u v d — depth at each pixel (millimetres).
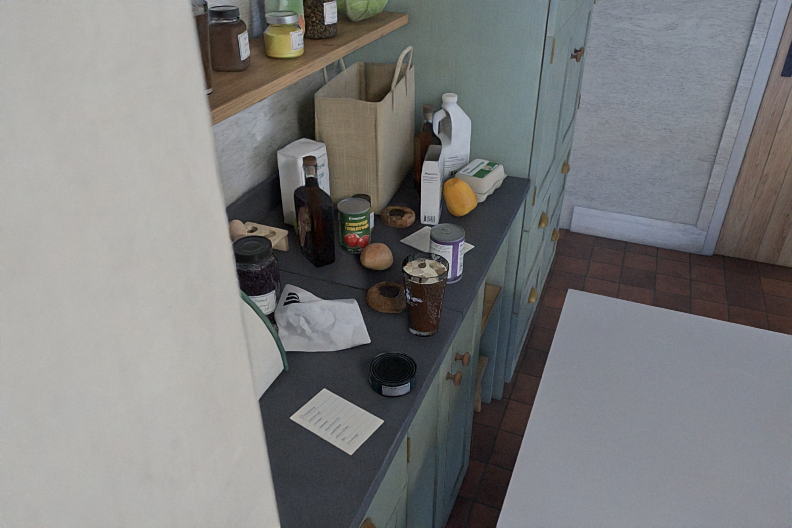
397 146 1650
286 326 1187
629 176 3138
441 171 1519
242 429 406
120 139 260
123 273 277
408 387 1048
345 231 1421
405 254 1446
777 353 1266
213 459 380
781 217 2964
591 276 3012
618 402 1149
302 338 1177
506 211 1630
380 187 1568
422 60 1756
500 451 2097
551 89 1801
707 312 2763
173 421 334
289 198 1520
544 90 1672
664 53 2796
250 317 1040
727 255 3155
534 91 1682
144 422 311
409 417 1018
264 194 1578
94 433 280
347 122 1510
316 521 848
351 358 1135
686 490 983
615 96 2969
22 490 248
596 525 931
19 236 224
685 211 3121
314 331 1160
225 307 359
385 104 1496
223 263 349
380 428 991
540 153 1791
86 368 267
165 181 291
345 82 1693
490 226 1561
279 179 1633
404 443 1110
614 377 1206
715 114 2844
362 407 1031
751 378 1203
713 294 2882
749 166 2903
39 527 260
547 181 2101
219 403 374
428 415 1286
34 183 226
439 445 1420
